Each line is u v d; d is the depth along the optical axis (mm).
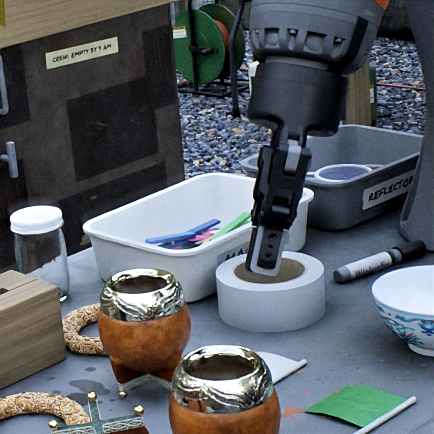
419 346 1147
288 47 938
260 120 963
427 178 1406
